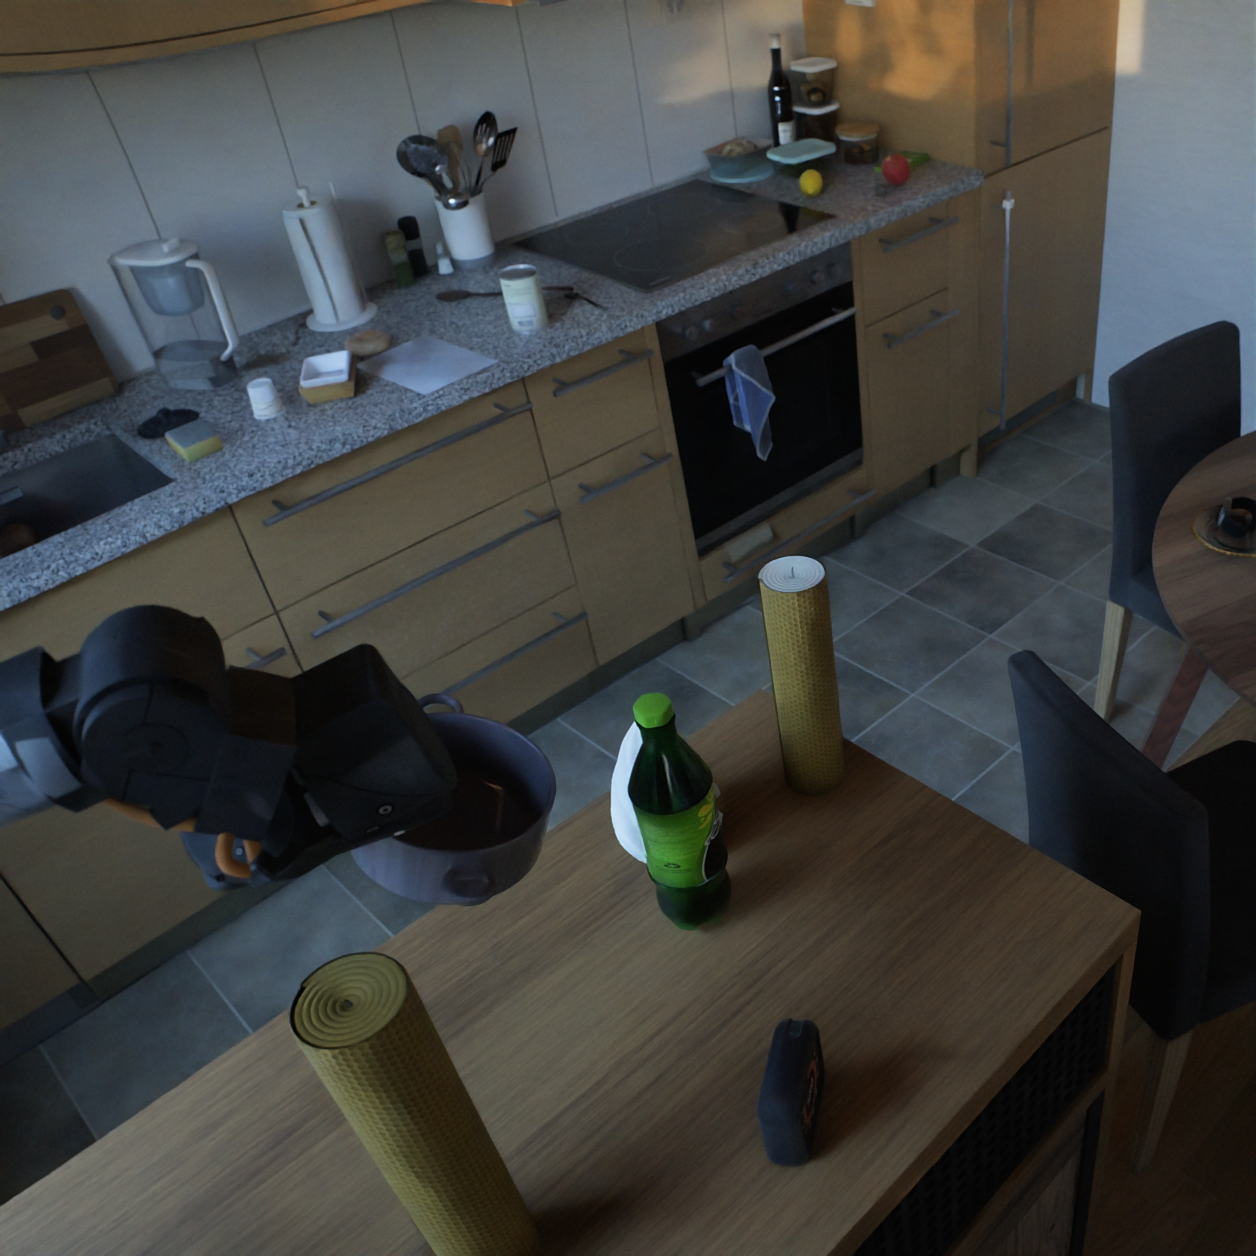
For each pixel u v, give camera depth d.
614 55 2.806
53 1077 2.116
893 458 3.297
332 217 2.321
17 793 0.461
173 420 2.120
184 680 0.466
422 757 0.535
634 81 2.877
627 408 2.535
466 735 0.817
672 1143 0.831
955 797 2.583
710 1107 0.851
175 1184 0.815
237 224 2.334
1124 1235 1.838
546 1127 0.844
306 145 2.369
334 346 2.352
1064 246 3.495
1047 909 0.976
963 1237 0.979
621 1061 0.883
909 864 1.020
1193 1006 1.639
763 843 1.046
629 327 2.417
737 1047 0.888
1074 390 4.006
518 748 0.815
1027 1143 1.024
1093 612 3.085
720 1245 0.774
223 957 2.324
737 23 3.025
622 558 2.697
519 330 2.354
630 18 2.794
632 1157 0.824
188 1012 2.223
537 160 2.775
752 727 1.167
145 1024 2.203
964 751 2.696
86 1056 2.149
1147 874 1.489
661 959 0.954
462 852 0.722
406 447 2.190
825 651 0.991
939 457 3.460
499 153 2.697
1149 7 3.172
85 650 0.480
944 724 2.770
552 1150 0.831
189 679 0.468
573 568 2.605
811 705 1.017
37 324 2.118
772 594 0.945
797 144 3.076
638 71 2.873
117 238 2.180
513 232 2.808
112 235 2.172
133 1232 0.788
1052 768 1.598
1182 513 2.009
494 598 2.479
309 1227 0.790
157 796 0.479
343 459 2.107
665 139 3.014
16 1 1.709
